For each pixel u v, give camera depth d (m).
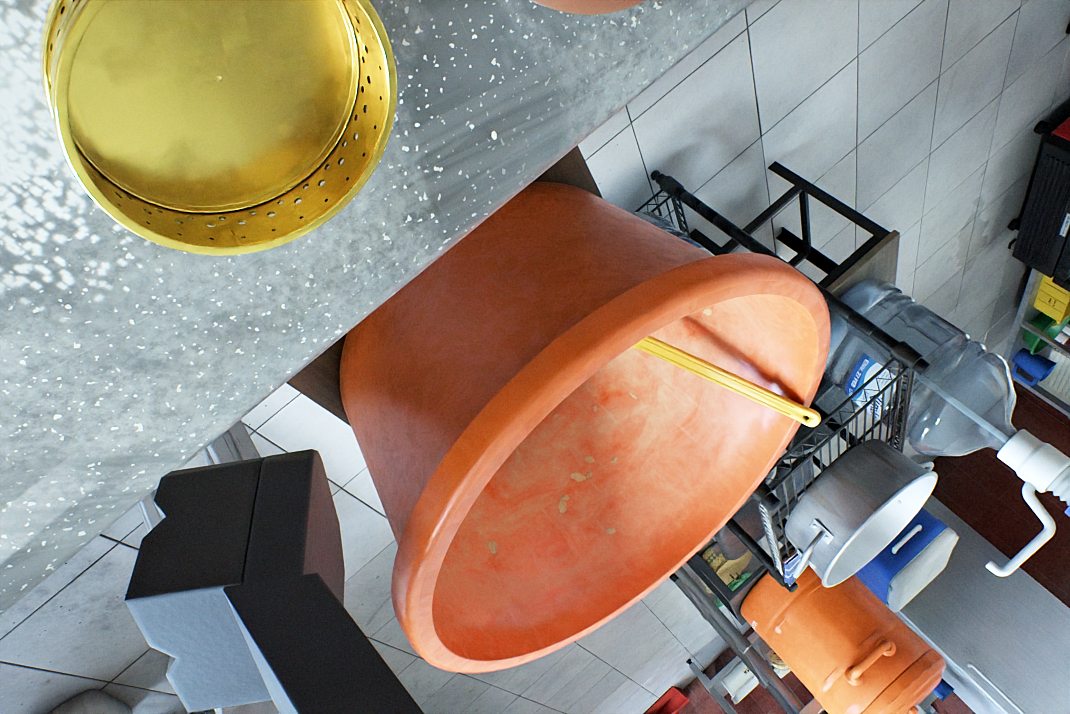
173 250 0.218
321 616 0.062
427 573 0.718
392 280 0.269
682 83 1.645
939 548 2.727
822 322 0.894
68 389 0.225
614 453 1.198
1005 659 4.072
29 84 0.174
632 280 0.752
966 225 3.064
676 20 0.272
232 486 0.074
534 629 1.026
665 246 0.827
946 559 2.926
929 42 2.105
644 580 1.108
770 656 2.599
